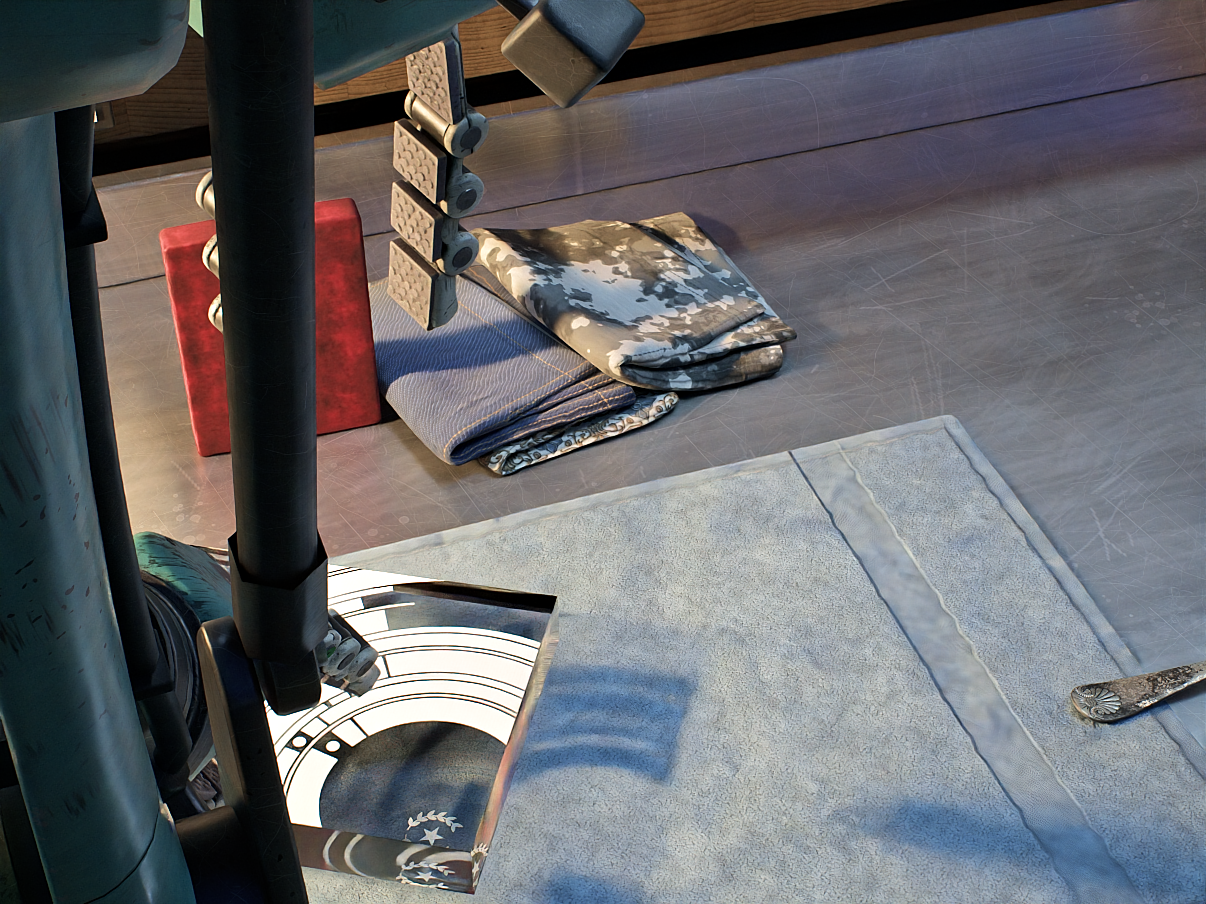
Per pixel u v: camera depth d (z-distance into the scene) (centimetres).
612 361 102.8
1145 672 90.9
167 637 58.6
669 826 84.6
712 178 121.1
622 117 117.6
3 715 30.9
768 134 121.5
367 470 101.9
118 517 34.0
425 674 86.6
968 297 111.9
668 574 95.8
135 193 110.9
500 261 109.1
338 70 57.2
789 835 84.1
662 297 109.3
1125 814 84.7
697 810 85.2
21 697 30.6
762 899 81.8
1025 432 103.4
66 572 29.2
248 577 39.9
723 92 118.8
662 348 104.2
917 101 123.4
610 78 123.9
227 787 45.9
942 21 128.7
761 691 90.1
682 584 95.2
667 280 110.5
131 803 36.2
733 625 93.2
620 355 102.8
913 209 118.4
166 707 39.6
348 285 99.0
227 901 44.2
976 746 87.6
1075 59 125.2
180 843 44.9
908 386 106.3
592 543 97.4
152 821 37.9
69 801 33.9
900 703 89.5
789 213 118.3
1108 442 102.7
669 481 100.7
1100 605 94.1
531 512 99.1
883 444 102.5
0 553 27.4
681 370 105.5
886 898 81.7
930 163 122.0
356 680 76.0
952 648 91.9
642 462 102.1
